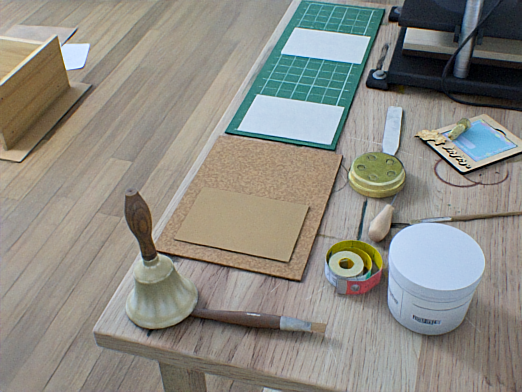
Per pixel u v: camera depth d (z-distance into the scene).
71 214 2.007
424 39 1.103
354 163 0.914
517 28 1.017
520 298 0.758
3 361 1.609
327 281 0.781
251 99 1.076
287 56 1.181
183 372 0.866
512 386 0.671
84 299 1.754
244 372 0.698
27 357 1.617
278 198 0.889
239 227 0.844
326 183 0.911
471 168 0.929
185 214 0.867
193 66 2.669
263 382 0.700
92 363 1.601
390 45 1.213
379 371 0.687
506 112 1.044
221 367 0.704
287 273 0.786
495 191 0.900
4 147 2.236
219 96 2.498
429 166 0.943
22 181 2.130
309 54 1.184
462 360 0.696
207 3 3.110
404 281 0.681
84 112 2.427
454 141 0.977
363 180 0.888
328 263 0.803
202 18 2.993
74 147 2.265
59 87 2.475
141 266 0.718
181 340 0.719
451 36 1.110
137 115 2.408
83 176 2.145
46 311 1.725
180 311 0.729
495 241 0.828
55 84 2.446
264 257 0.806
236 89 2.534
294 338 0.720
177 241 0.829
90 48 2.793
